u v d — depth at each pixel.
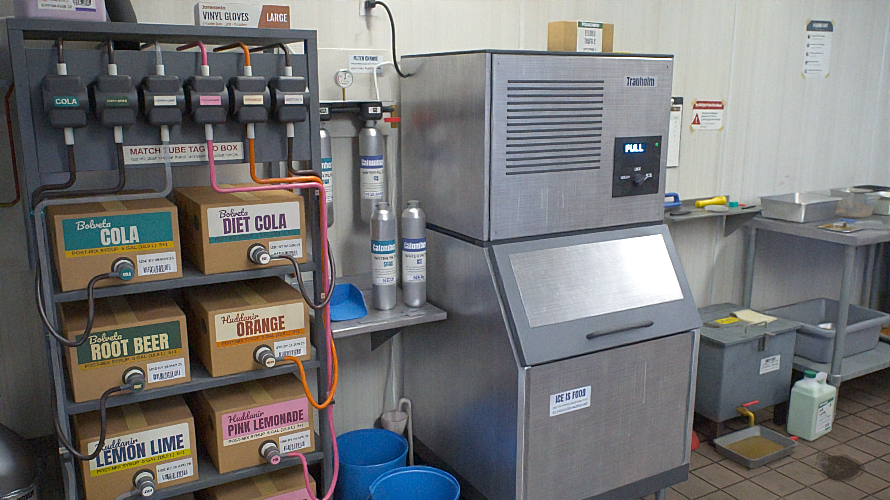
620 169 2.479
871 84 4.086
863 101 4.080
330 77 2.546
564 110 2.318
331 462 2.324
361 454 2.716
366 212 2.617
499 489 2.357
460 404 2.520
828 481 2.962
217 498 2.240
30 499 2.132
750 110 3.643
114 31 1.797
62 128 1.785
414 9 2.666
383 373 2.893
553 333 2.246
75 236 1.857
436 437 2.705
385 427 2.822
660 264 2.532
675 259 2.574
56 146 1.786
